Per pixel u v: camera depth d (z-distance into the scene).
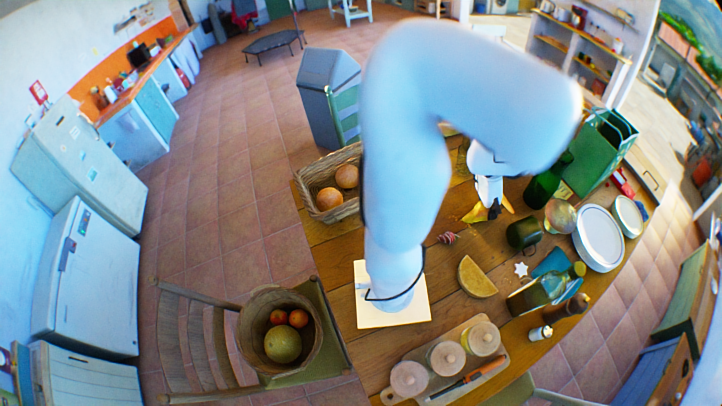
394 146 0.188
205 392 0.512
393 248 0.306
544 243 0.643
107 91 1.794
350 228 0.770
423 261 0.414
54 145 0.834
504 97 0.128
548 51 2.562
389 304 0.578
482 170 0.460
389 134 0.185
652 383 0.389
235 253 1.638
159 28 3.783
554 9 1.914
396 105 0.180
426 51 0.157
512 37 3.512
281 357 0.730
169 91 3.351
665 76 2.531
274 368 0.733
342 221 0.787
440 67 0.153
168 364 0.475
